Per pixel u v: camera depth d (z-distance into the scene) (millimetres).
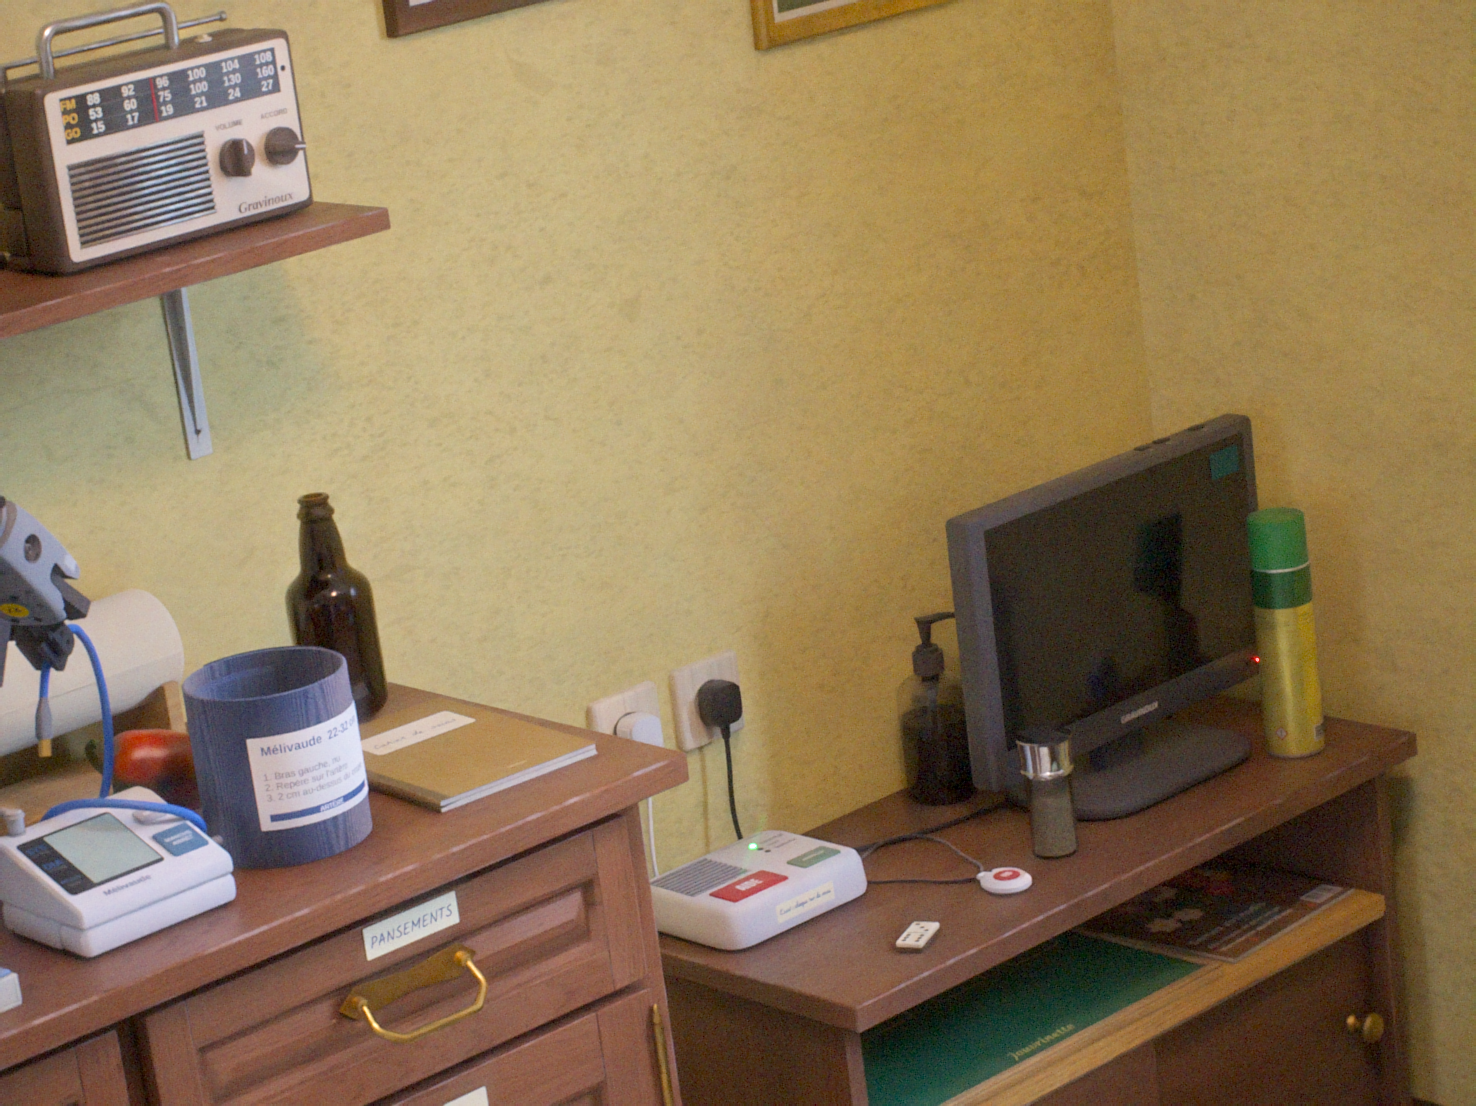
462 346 3307
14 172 2878
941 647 3755
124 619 2975
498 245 3320
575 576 3425
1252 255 3763
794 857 3461
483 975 2801
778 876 3413
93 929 2636
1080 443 3855
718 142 3478
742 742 3589
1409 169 3590
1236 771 3655
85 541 3070
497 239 3319
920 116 3647
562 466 3400
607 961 2911
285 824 2765
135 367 3083
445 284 3286
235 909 2703
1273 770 3645
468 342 3311
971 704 3516
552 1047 2884
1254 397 3813
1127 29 3802
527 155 3330
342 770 2782
